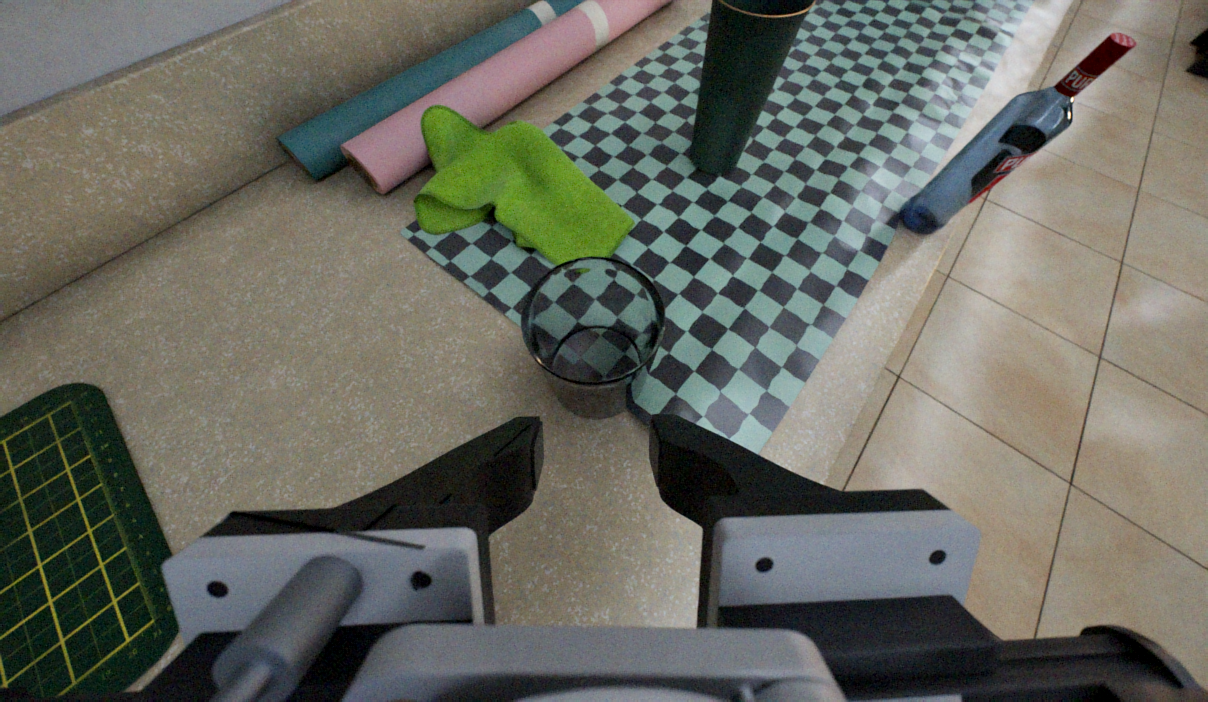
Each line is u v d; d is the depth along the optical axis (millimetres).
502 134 350
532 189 354
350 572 53
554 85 442
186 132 310
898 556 59
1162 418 1211
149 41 280
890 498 66
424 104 348
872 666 53
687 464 106
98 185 289
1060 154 1776
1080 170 1729
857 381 286
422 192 329
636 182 373
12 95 250
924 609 59
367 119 359
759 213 355
